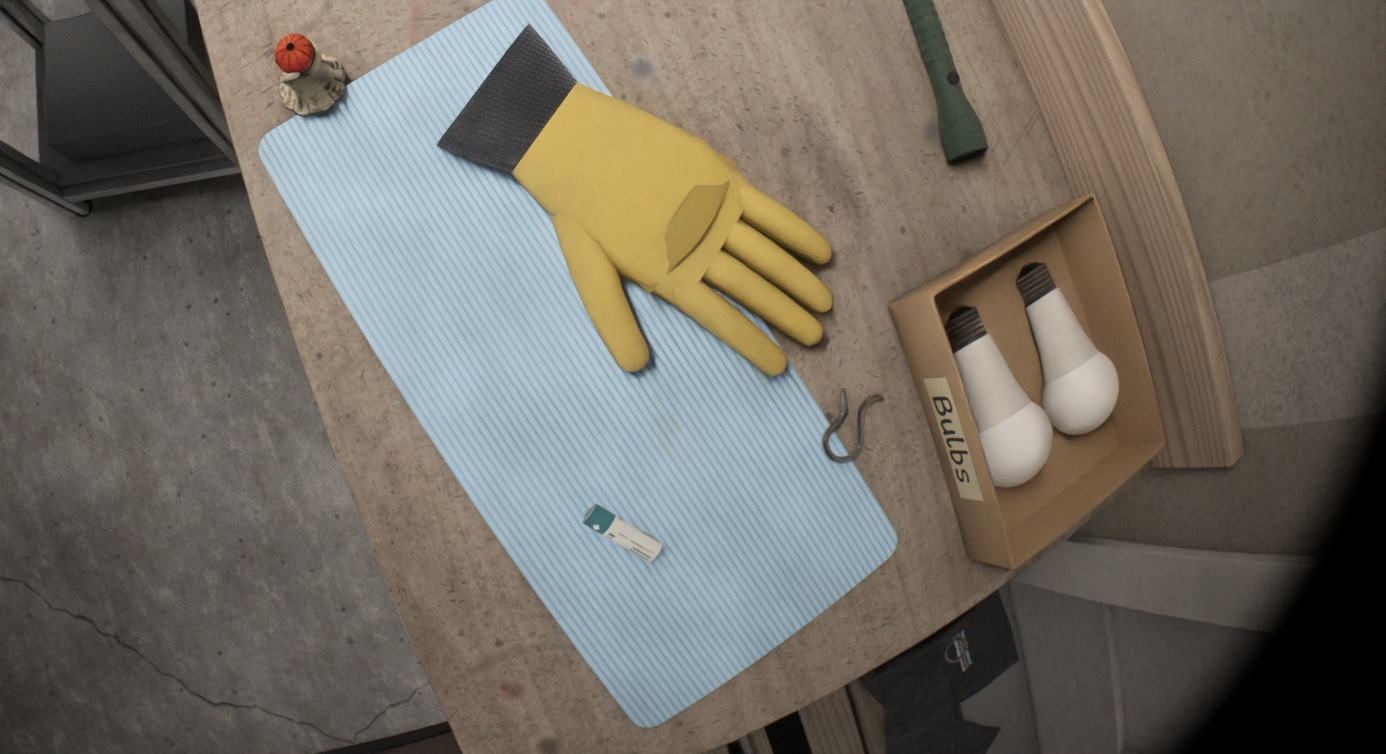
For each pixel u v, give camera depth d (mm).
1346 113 284
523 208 539
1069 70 517
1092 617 722
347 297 521
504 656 457
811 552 473
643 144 521
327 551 1286
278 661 1221
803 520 479
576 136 526
